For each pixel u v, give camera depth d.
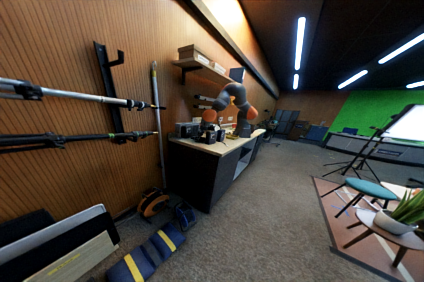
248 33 1.616
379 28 1.479
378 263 0.859
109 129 0.728
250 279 0.720
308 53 2.170
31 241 0.547
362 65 2.483
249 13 1.407
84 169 0.698
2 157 0.474
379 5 1.191
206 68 0.913
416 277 0.799
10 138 0.392
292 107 5.583
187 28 0.902
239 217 1.132
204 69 0.942
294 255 0.864
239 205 1.275
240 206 1.263
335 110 4.851
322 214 1.257
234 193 1.453
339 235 1.041
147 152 0.999
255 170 2.076
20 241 0.517
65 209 0.692
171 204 1.208
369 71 2.693
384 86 3.731
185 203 0.960
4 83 0.354
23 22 0.417
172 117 1.081
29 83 0.386
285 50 2.140
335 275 0.774
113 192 0.885
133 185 1.002
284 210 1.264
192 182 1.119
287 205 1.338
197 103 1.285
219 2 1.055
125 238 0.874
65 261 0.581
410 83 3.219
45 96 0.505
